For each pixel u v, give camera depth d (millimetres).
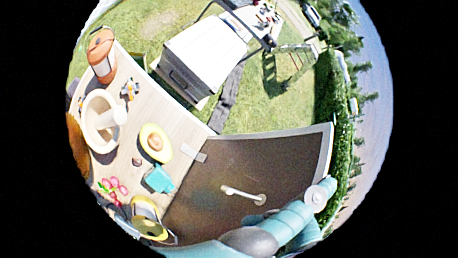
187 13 1298
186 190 269
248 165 202
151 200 232
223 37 645
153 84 328
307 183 107
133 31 891
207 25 601
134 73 296
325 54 3506
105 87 229
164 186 232
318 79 3237
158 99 332
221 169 243
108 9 571
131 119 273
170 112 346
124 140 247
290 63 2518
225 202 170
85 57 470
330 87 2734
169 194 278
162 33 1096
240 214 134
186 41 515
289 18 3870
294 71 2560
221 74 586
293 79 1872
